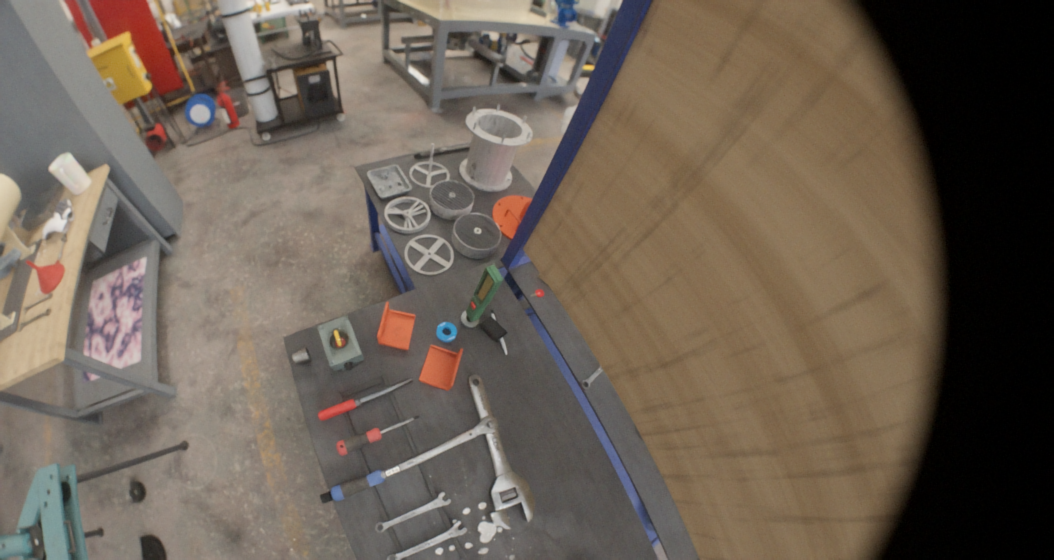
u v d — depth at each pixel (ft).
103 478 3.532
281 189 6.949
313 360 2.371
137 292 4.720
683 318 1.351
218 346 4.955
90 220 3.227
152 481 3.694
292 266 5.865
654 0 0.815
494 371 2.409
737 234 0.952
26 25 1.551
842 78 0.350
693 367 1.348
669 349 1.489
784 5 0.398
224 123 8.553
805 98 0.497
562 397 2.320
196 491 3.747
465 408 2.254
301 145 7.878
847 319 0.554
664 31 0.862
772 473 0.899
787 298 0.793
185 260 5.812
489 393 2.319
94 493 3.365
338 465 2.000
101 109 3.499
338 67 10.834
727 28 0.626
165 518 3.446
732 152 0.850
